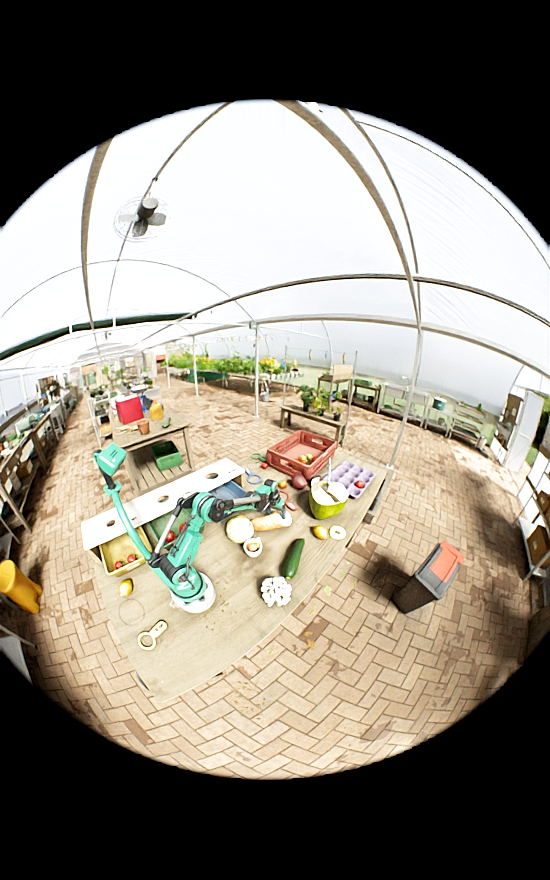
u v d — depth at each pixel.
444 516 1.598
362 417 4.686
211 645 0.331
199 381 8.294
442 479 2.240
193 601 0.428
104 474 0.467
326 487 0.877
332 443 1.293
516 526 0.974
